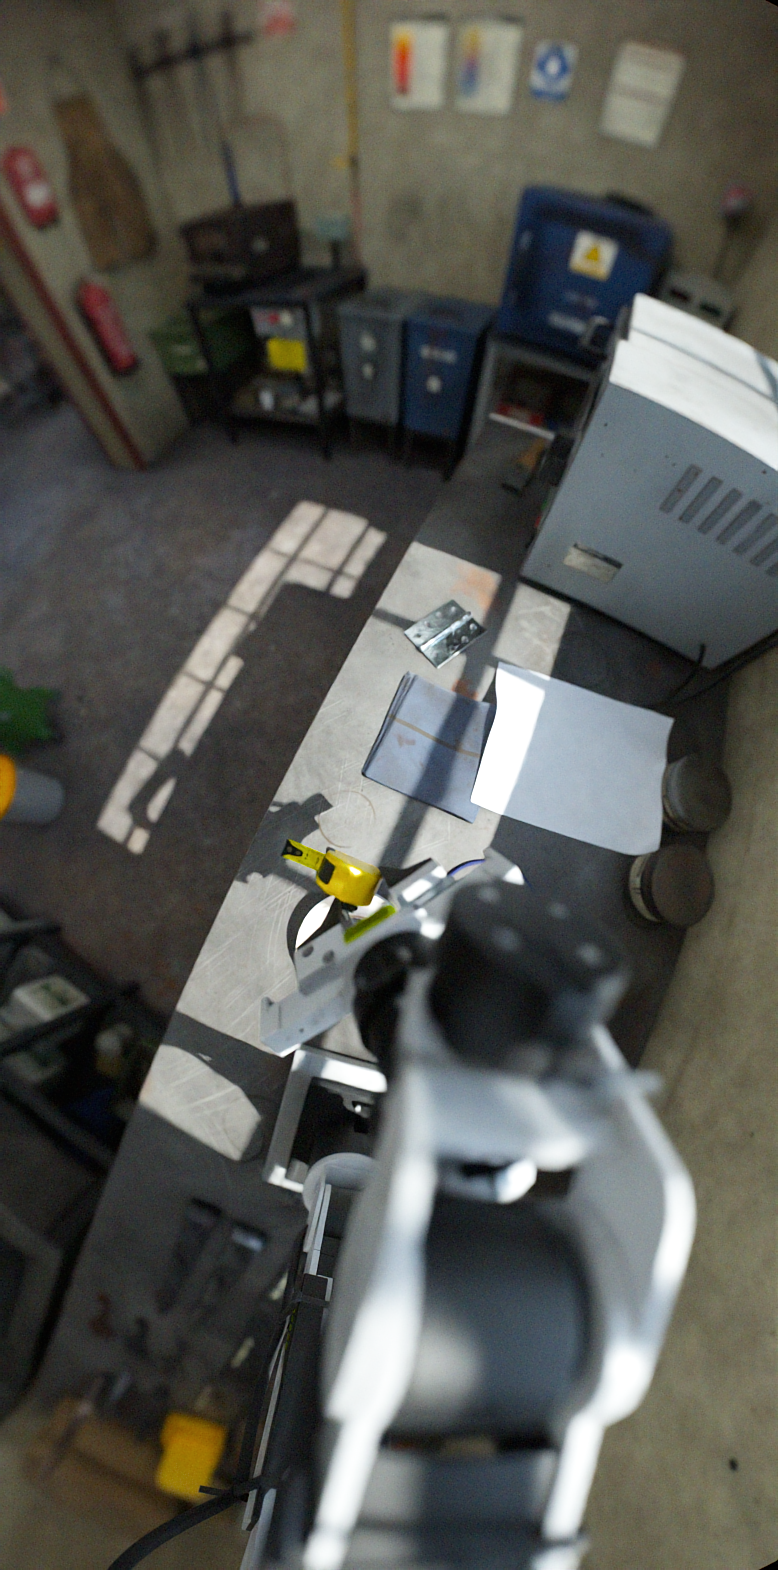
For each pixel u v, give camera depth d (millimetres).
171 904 1273
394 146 586
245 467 1784
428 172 661
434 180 686
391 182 722
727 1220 175
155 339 1325
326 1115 340
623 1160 68
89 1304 270
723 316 621
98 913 1261
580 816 442
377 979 152
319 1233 191
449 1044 96
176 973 1217
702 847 431
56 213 560
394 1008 146
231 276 918
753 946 311
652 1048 376
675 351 260
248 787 1370
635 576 409
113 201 673
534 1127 74
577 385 1310
